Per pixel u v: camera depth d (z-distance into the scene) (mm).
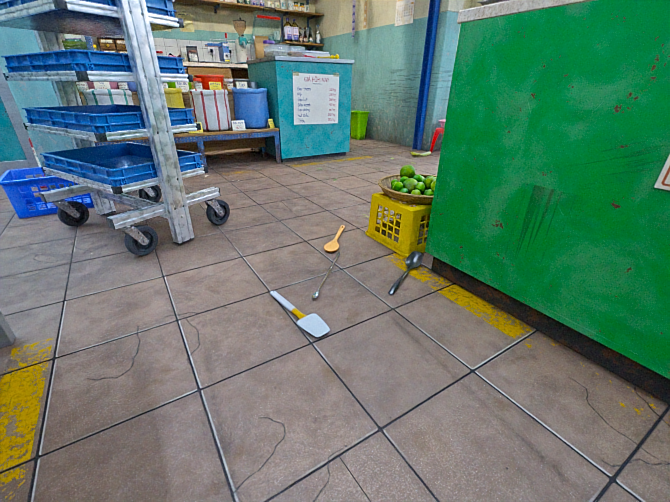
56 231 1572
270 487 579
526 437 665
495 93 866
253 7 4156
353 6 3941
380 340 915
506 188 903
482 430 678
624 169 679
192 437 660
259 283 1174
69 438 657
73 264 1287
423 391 763
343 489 578
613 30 642
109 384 775
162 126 1233
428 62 3233
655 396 753
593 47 674
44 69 1131
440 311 1035
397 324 977
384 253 1390
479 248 1024
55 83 1440
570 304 834
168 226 1637
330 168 2807
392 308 1050
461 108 960
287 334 935
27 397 740
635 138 653
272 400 739
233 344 898
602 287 764
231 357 855
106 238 1505
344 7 4230
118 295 1101
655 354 710
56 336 921
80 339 911
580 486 584
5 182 1614
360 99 4400
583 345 859
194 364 833
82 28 1283
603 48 661
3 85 2154
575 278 809
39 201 1945
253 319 994
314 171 2704
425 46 3231
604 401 743
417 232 1346
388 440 660
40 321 978
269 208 1887
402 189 1384
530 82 789
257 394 753
